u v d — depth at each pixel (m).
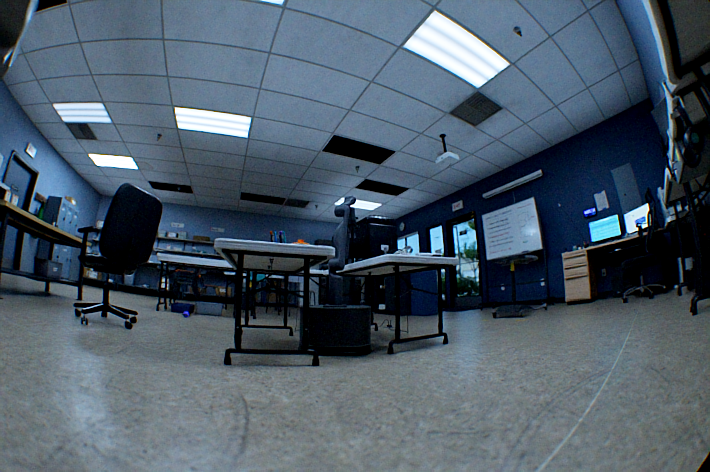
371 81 2.803
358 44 2.272
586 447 0.225
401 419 0.601
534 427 0.394
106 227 1.318
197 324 2.265
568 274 2.819
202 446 0.386
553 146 3.623
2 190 1.562
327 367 1.195
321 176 5.402
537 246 3.501
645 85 1.523
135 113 2.922
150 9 1.452
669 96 0.256
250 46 2.221
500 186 4.791
